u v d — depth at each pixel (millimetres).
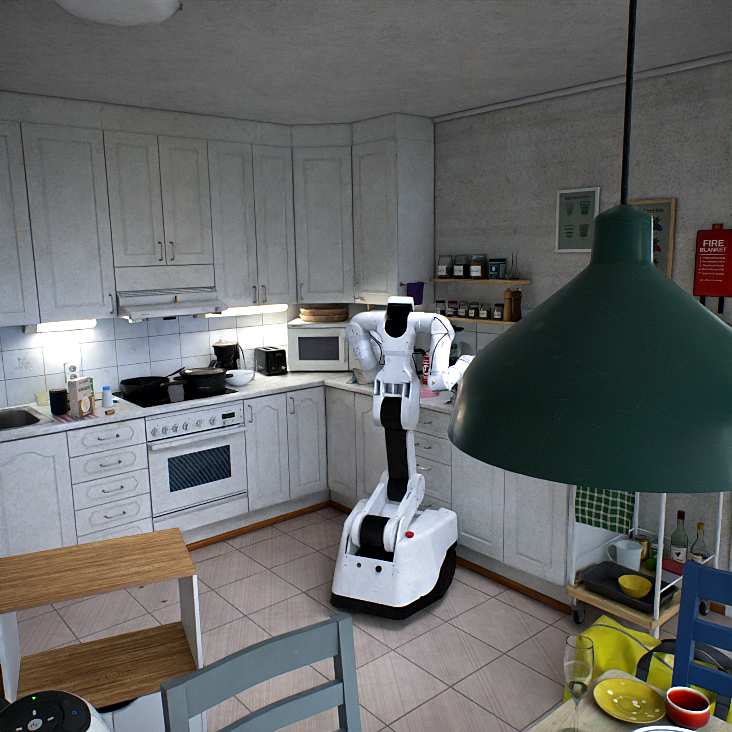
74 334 3905
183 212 3893
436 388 3104
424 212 4196
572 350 577
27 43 2537
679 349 555
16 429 3234
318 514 4463
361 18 2332
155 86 3230
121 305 3694
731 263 2939
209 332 4454
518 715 2516
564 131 3491
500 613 3217
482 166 3923
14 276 3368
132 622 3201
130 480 3601
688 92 3001
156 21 2107
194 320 4375
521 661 2842
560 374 565
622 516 2728
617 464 527
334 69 2987
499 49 2731
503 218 3855
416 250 4192
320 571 3672
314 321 4571
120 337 4079
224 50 2673
